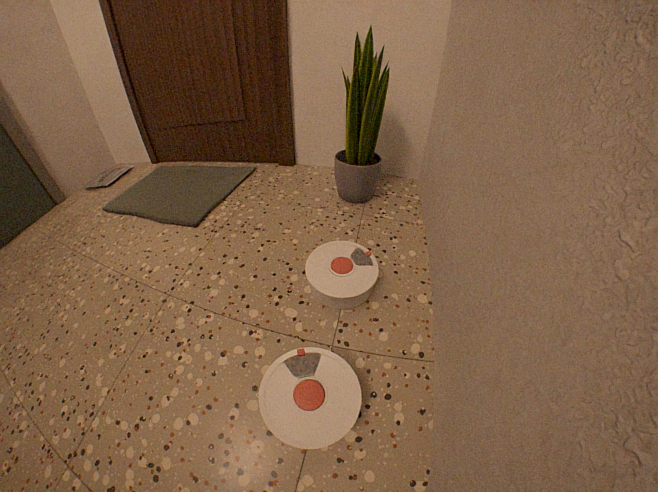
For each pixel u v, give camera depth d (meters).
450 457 0.197
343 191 0.681
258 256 0.531
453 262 0.371
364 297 0.436
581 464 0.061
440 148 0.541
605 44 0.069
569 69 0.106
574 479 0.060
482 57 0.271
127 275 0.457
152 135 0.891
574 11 0.084
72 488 0.130
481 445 0.155
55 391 0.220
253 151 0.886
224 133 0.842
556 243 0.136
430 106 0.650
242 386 0.316
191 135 0.868
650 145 0.056
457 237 0.369
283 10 0.485
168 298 0.424
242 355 0.356
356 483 0.220
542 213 0.156
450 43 0.444
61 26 0.461
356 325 0.412
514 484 0.096
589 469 0.055
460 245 0.350
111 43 0.538
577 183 0.115
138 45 0.561
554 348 0.116
